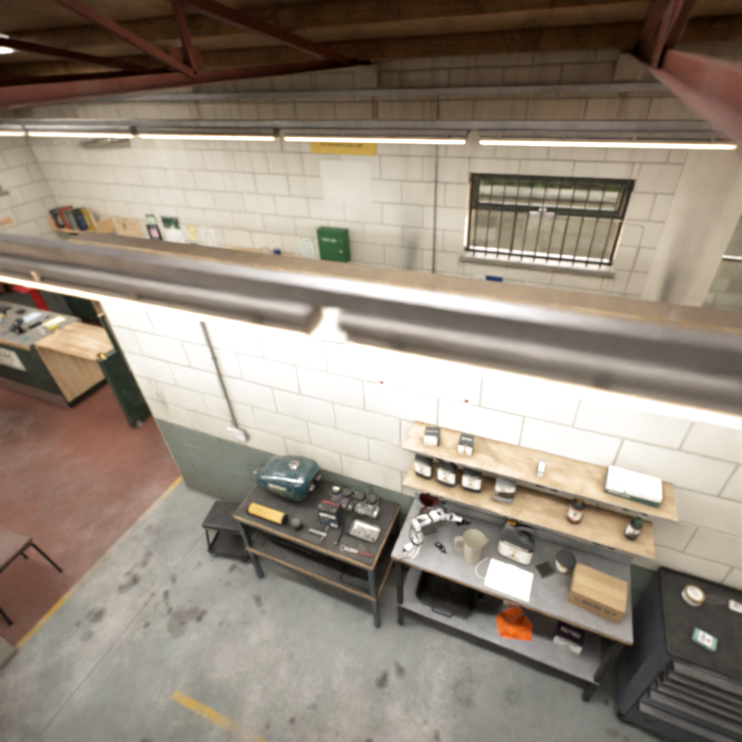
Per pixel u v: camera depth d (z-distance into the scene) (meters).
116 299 1.227
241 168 4.975
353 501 2.882
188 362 3.053
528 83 3.514
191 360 3.027
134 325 3.057
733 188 3.383
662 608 2.193
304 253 5.293
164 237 6.068
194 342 2.901
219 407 3.222
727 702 2.037
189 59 2.165
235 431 3.247
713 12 2.666
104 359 4.446
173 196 5.591
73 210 6.159
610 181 3.773
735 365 0.713
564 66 3.368
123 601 3.361
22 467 4.546
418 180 4.283
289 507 3.007
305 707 2.761
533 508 2.338
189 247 2.540
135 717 2.762
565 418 2.101
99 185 5.989
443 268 4.702
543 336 0.815
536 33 3.110
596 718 2.646
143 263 1.135
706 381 0.720
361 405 2.609
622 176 3.618
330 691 2.824
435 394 2.334
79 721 2.759
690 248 3.716
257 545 3.209
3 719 2.786
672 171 3.471
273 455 3.303
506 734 2.606
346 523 2.883
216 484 3.960
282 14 2.762
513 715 2.678
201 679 2.913
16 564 3.656
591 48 3.041
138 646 3.097
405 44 3.452
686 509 2.125
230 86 4.486
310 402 2.780
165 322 2.900
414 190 4.352
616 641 2.258
